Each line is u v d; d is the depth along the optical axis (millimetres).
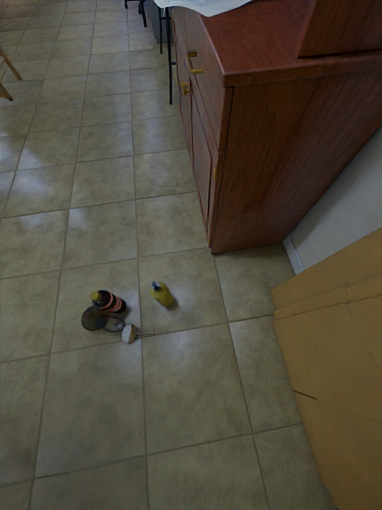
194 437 786
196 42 557
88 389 861
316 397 706
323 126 488
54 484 737
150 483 733
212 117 509
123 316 988
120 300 929
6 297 1040
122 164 1441
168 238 1173
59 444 785
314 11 310
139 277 1074
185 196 1305
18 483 740
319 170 631
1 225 1234
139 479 738
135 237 1180
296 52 358
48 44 2294
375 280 485
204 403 832
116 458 764
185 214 1244
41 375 887
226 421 806
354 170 632
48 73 2013
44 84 1926
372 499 532
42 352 926
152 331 956
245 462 753
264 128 467
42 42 2321
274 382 859
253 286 1041
